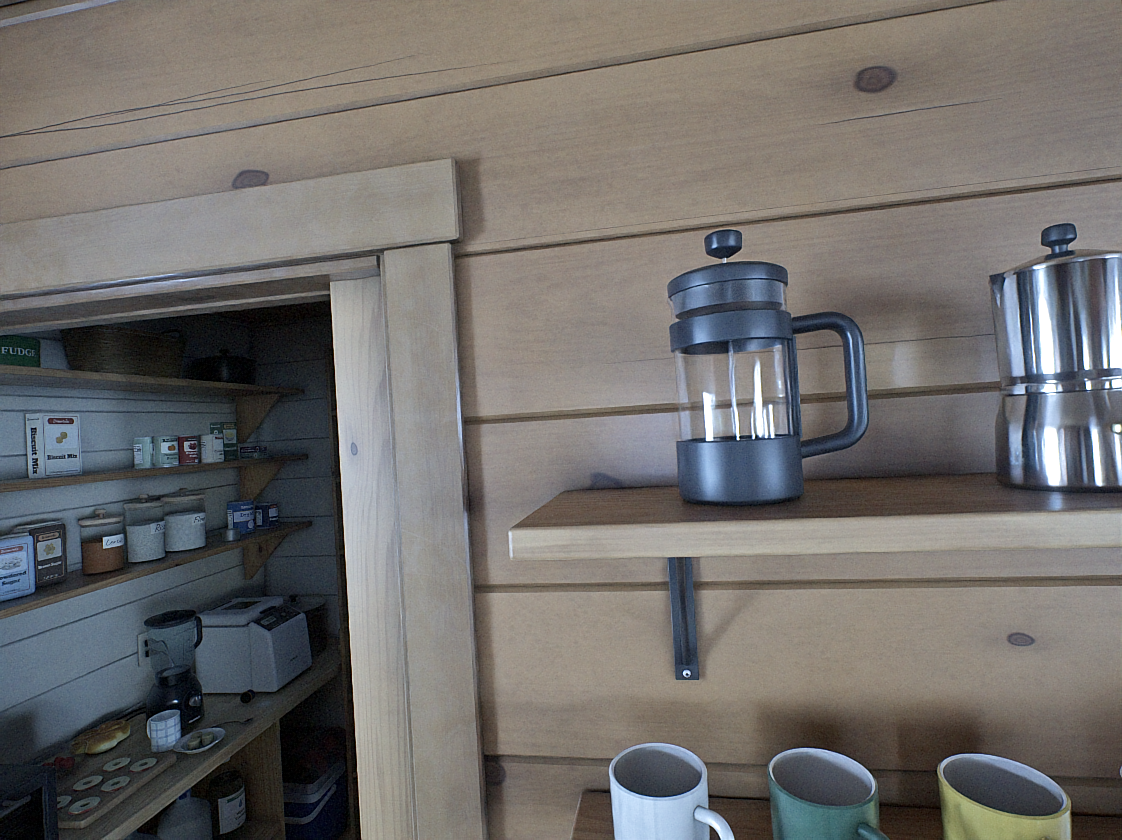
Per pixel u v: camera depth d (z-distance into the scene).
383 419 0.717
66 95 0.750
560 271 0.636
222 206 0.687
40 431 1.711
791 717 0.593
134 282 0.732
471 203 0.655
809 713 0.590
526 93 0.645
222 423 2.386
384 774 0.715
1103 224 0.546
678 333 0.479
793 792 0.507
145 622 1.955
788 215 0.597
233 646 2.199
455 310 0.647
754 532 0.386
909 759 0.574
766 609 0.598
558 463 0.637
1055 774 0.551
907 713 0.574
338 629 2.771
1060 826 0.411
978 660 0.563
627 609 0.622
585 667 0.630
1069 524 0.354
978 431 0.565
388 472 0.716
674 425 0.615
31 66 0.760
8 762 1.724
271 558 2.836
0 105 0.768
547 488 0.639
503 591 0.648
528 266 0.642
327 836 2.487
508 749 0.645
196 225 0.693
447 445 0.642
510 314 0.646
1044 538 0.357
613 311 0.626
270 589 2.836
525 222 0.644
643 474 0.621
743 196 0.604
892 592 0.577
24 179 0.762
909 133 0.576
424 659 0.646
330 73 0.685
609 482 0.627
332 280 0.716
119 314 0.834
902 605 0.575
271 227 0.675
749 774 0.601
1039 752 0.554
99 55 0.741
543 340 0.639
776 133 0.598
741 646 0.602
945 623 0.568
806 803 0.441
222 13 0.711
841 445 0.471
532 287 0.642
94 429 2.047
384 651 0.716
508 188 0.648
